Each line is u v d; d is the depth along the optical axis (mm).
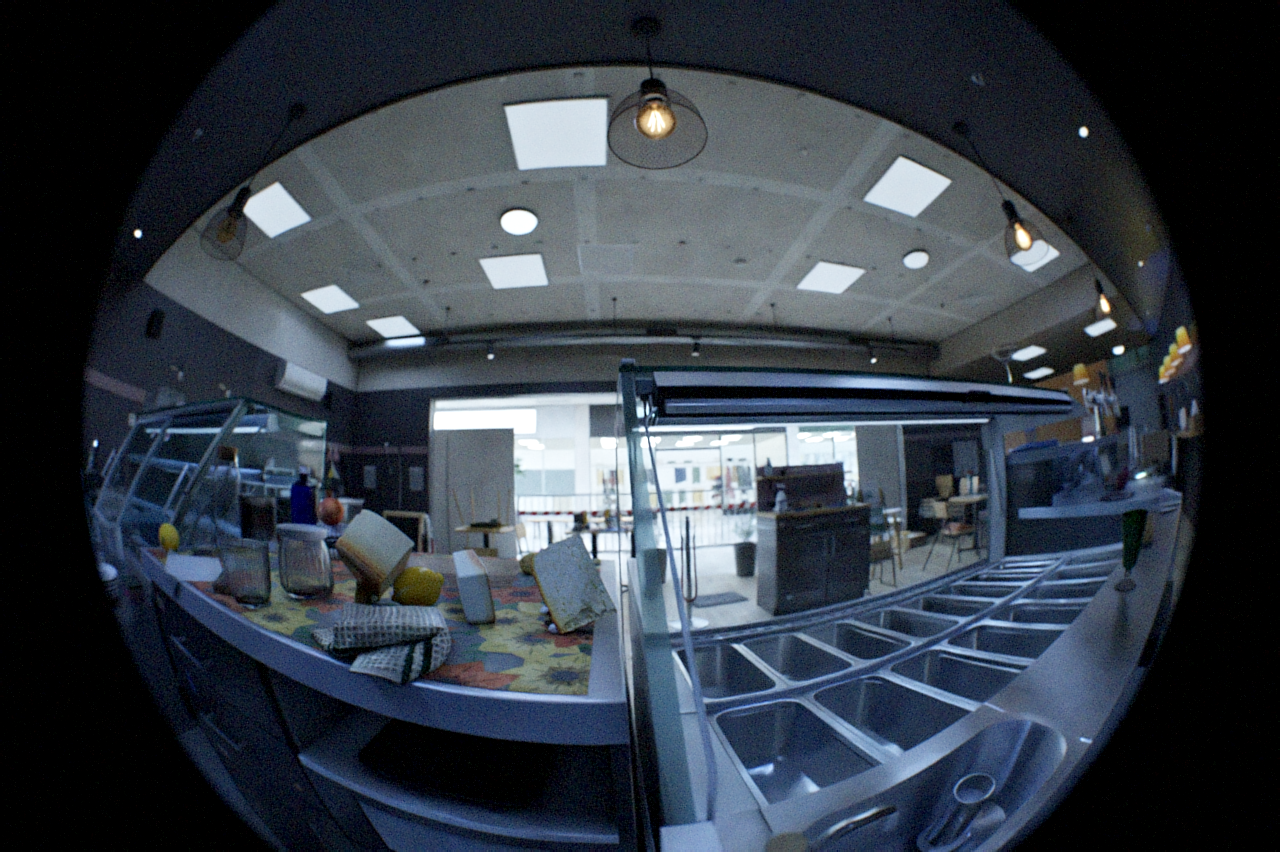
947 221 2437
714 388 662
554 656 352
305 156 1420
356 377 4952
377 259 2964
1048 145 645
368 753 300
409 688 247
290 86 519
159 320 1041
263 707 221
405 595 422
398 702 243
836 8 567
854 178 2235
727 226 3047
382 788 244
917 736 357
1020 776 84
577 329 4969
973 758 143
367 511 446
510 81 1465
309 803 186
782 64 904
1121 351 2807
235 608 244
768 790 379
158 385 1181
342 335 4469
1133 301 1253
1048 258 2292
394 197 2215
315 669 235
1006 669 339
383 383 5014
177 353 1417
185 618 212
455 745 400
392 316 4208
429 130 1683
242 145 617
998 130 789
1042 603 477
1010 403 690
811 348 5344
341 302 3551
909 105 918
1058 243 1979
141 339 859
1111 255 999
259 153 743
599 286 4101
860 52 740
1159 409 1775
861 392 680
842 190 2402
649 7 697
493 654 342
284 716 242
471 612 423
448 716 247
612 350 5354
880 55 718
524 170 2260
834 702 519
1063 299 2576
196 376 1737
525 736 251
